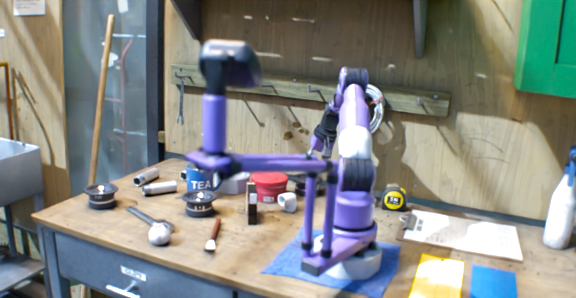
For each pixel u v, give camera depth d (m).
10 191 1.799
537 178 1.264
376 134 1.422
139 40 9.240
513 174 1.288
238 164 0.638
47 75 1.921
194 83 1.607
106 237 1.088
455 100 1.308
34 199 1.966
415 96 1.328
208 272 0.972
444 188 1.377
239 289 0.962
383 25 1.339
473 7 1.230
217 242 1.106
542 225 3.500
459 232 1.222
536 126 1.235
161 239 1.056
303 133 1.516
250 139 1.597
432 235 1.196
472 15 1.236
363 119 0.996
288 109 1.517
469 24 1.245
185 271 0.996
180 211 1.269
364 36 1.368
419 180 1.402
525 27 1.017
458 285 0.963
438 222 1.280
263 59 1.511
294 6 1.430
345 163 0.952
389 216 1.317
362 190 0.960
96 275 1.146
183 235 1.130
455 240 1.172
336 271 0.968
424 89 1.331
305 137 1.516
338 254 0.891
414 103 1.333
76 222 1.154
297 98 1.496
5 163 1.758
